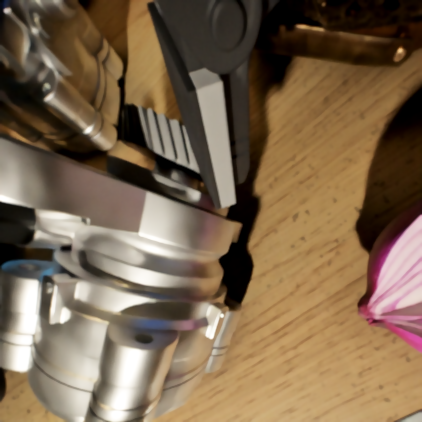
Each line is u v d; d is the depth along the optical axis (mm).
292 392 134
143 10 200
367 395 123
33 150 51
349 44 129
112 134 184
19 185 51
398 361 121
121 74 197
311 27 125
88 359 80
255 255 150
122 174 78
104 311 77
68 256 87
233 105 52
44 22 136
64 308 76
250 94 165
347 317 130
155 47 193
